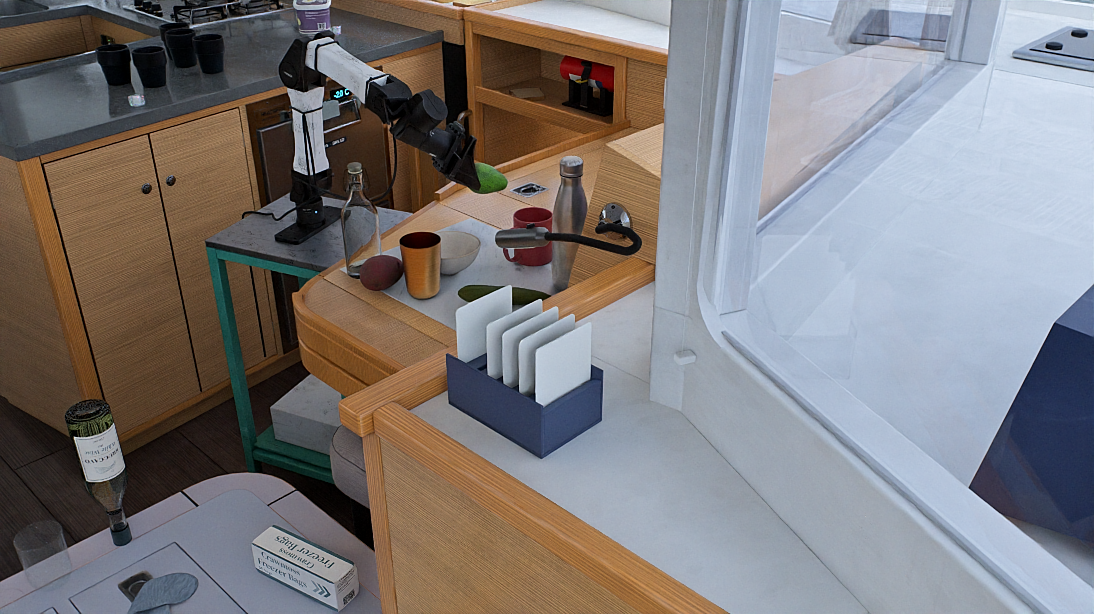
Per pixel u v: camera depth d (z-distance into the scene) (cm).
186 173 255.4
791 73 249.9
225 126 260.7
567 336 108.1
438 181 335.6
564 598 99.8
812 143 157.5
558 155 256.4
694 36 97.6
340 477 196.0
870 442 91.1
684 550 97.1
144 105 249.2
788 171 148.5
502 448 111.8
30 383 268.0
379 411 113.7
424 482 112.0
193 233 262.5
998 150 206.2
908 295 149.4
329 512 250.1
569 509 102.6
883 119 175.4
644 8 303.0
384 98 192.7
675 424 115.8
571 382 111.7
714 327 108.5
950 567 78.6
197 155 256.4
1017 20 312.4
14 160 219.4
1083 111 229.6
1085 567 98.1
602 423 116.1
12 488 258.9
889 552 85.6
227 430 281.4
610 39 270.9
